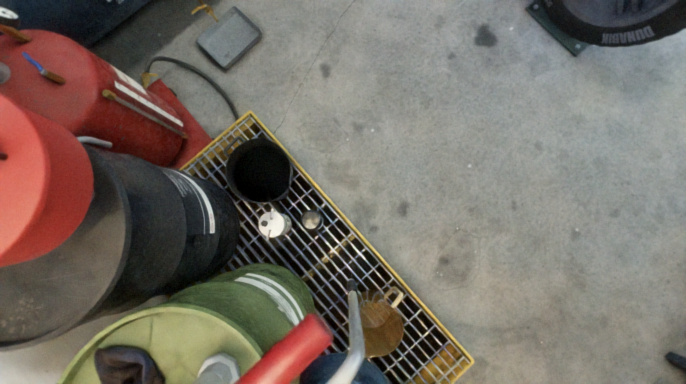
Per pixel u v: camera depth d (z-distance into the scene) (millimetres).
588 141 1426
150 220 620
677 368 1320
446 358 1216
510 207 1393
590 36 1333
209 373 485
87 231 559
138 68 1464
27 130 385
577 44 1455
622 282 1357
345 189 1401
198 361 535
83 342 763
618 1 1211
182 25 1488
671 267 1365
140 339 539
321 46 1476
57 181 404
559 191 1401
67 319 542
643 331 1335
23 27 1019
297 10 1497
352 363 322
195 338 539
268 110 1441
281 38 1481
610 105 1445
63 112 797
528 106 1445
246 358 535
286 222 1037
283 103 1445
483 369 1317
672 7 1082
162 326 541
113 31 1484
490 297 1349
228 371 514
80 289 548
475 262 1366
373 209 1391
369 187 1402
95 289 548
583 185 1404
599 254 1370
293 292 918
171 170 890
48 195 393
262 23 1489
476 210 1391
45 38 820
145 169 703
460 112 1441
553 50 1475
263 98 1448
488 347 1327
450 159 1417
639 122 1436
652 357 1324
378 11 1497
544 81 1458
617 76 1461
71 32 1110
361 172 1410
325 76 1460
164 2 1501
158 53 1472
